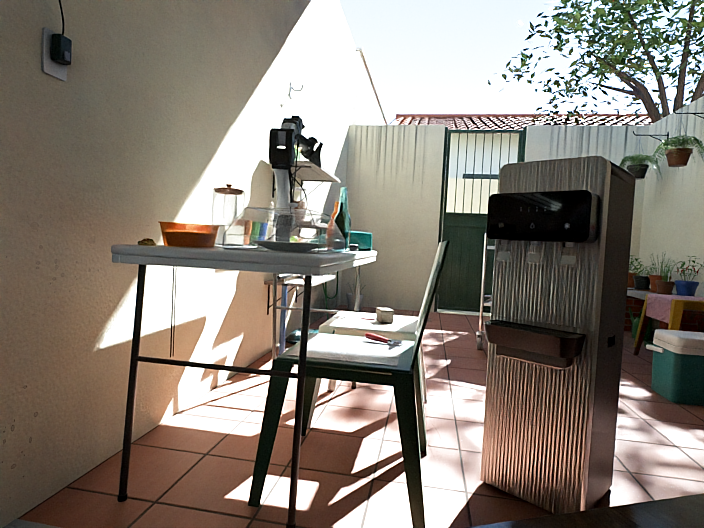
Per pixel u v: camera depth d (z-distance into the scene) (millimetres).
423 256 5267
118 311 1527
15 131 1115
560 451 1298
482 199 6517
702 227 3749
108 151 1437
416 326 1931
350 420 1946
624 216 1383
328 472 1502
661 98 7069
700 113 3674
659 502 615
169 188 1782
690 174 3969
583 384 1255
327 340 1558
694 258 3836
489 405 1453
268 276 2950
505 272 1418
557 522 558
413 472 1217
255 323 2771
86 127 1340
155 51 1644
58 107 1237
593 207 1187
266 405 1302
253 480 1294
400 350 1466
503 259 1355
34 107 1163
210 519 1221
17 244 1138
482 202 6518
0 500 1132
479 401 2272
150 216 1671
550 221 1240
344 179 5294
